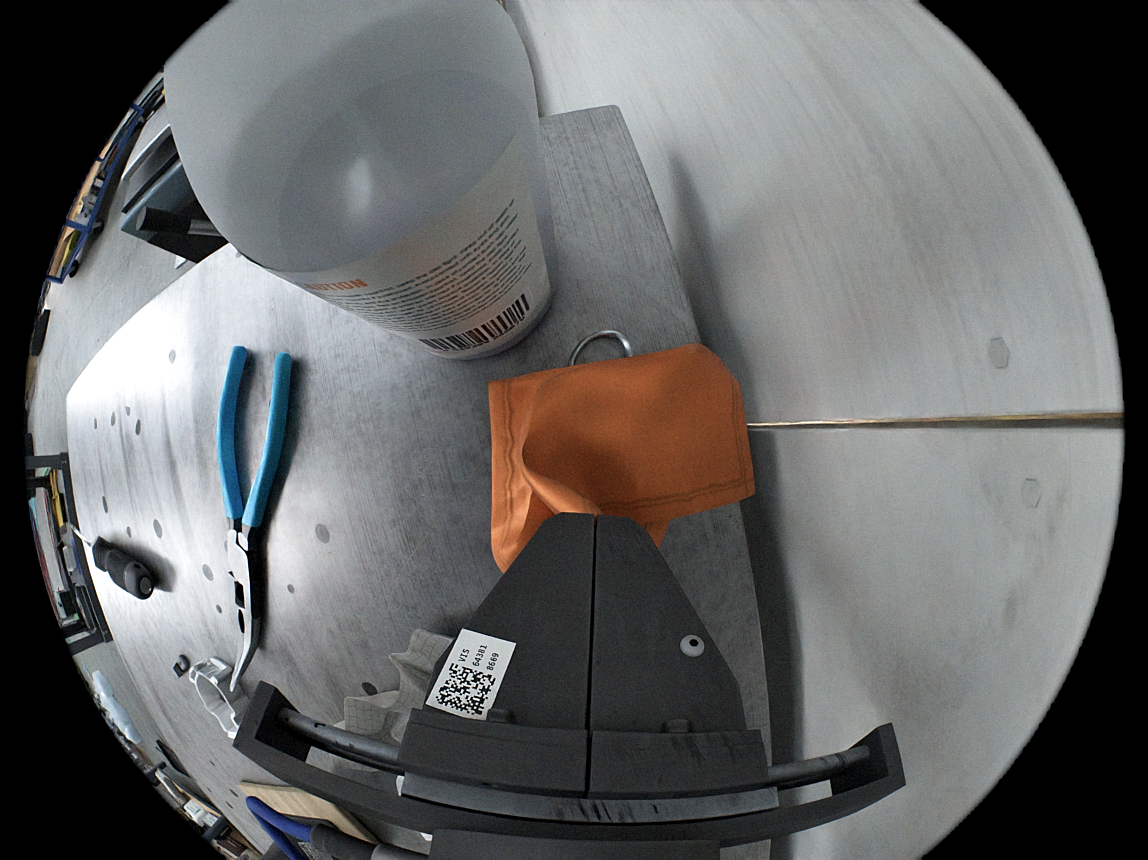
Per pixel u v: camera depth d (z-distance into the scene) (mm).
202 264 205
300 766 56
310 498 205
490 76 60
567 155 202
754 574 291
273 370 205
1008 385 64
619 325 202
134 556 208
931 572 102
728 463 201
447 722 68
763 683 202
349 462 204
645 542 125
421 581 204
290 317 204
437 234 80
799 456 189
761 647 204
